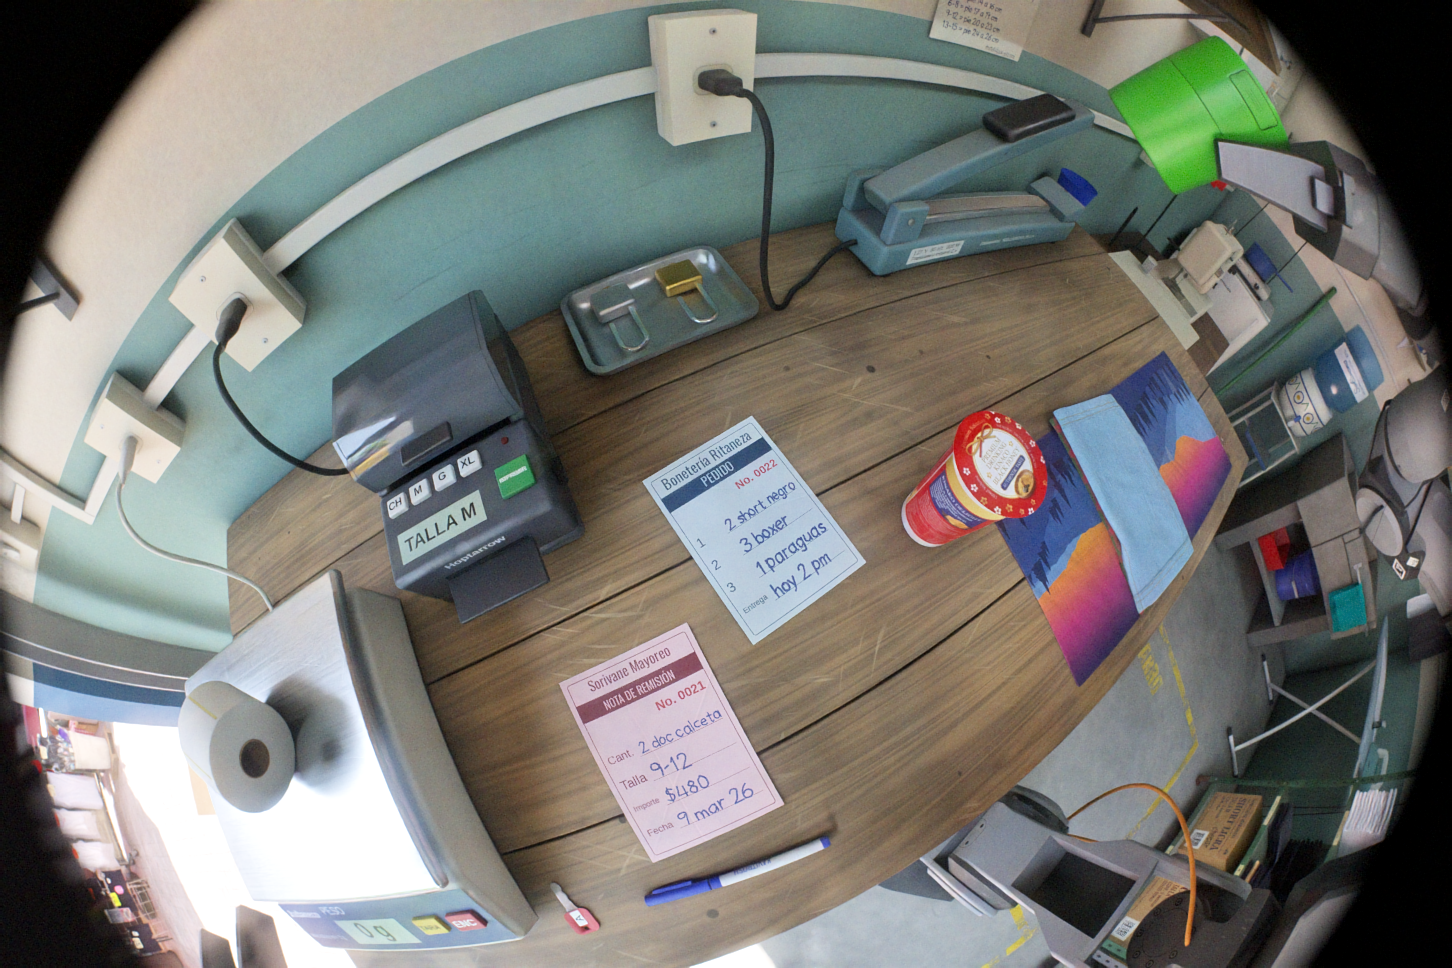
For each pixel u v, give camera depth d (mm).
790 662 298
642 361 367
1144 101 67
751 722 285
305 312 233
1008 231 402
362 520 325
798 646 302
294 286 207
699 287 386
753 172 353
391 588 307
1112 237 712
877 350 384
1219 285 796
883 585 316
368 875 152
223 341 146
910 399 367
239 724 131
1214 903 109
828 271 417
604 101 221
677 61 196
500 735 276
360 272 243
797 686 293
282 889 130
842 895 241
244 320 171
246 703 141
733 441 349
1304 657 854
